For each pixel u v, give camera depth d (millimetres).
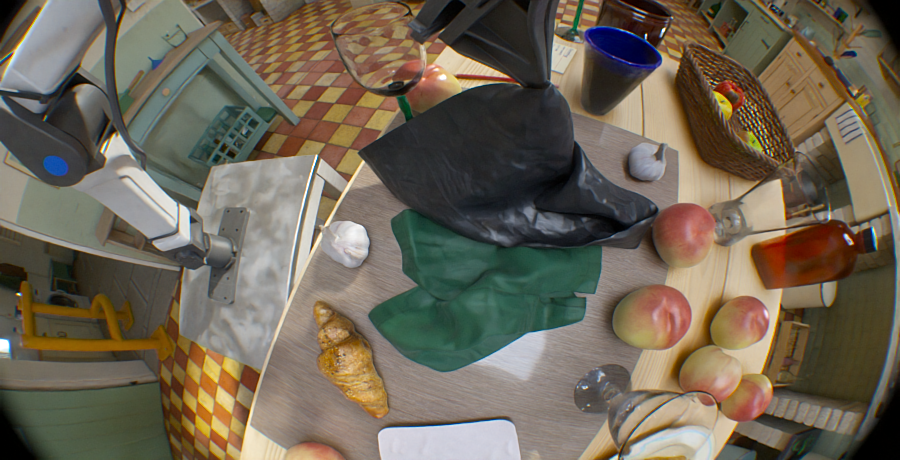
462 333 222
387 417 244
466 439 216
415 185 271
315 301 299
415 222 300
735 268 244
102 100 90
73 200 475
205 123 1109
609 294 265
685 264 220
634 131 328
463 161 240
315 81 1565
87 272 1424
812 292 488
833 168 495
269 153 1395
